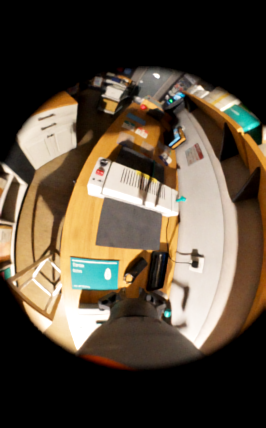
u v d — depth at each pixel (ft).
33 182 2.166
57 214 2.855
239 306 0.488
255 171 0.388
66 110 1.165
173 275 1.739
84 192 1.095
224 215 1.168
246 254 0.725
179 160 2.272
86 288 0.908
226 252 1.016
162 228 1.721
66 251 0.883
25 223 1.914
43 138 1.419
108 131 1.355
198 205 1.616
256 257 0.578
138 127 1.817
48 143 1.791
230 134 0.646
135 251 1.384
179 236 1.890
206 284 1.083
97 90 3.768
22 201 1.812
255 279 0.481
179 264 1.699
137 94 5.746
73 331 0.539
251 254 0.657
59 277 2.456
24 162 1.697
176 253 1.847
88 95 3.336
